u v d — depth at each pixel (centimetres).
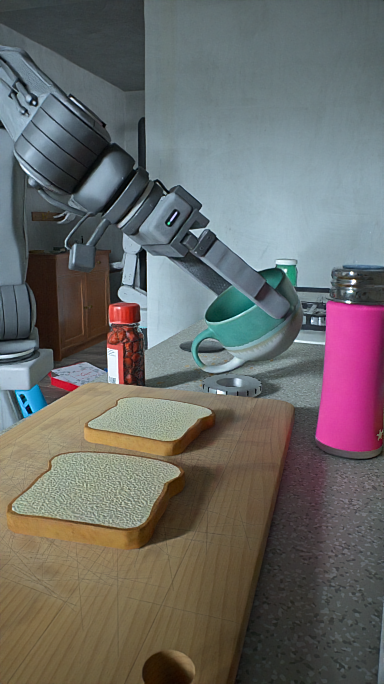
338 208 207.2
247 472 38.2
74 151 49.5
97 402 52.6
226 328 58.4
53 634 22.9
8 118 56.3
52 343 413.2
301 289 127.7
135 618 23.9
